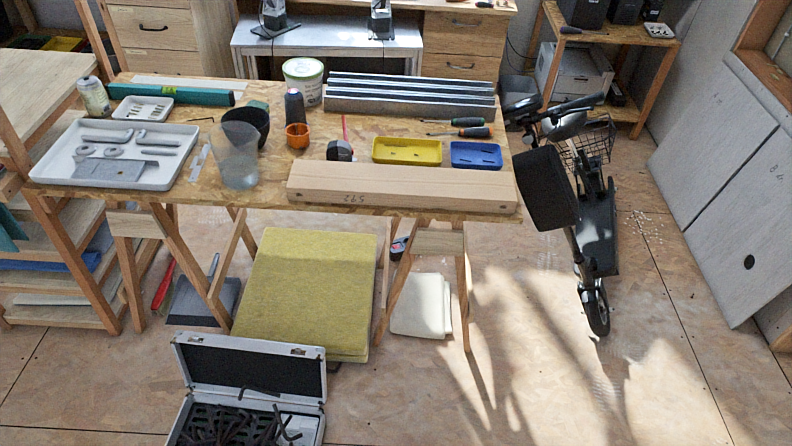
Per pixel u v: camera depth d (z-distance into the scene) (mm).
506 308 2102
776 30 2281
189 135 1495
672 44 2606
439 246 1510
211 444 1594
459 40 2562
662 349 1998
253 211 2436
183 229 2329
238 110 1467
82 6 1549
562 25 2695
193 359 1598
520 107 1659
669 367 1942
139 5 2559
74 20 3236
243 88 1700
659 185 2711
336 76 1721
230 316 1994
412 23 2503
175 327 1959
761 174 2074
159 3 2535
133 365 1838
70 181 1301
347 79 1679
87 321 1871
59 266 1745
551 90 2817
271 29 2342
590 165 2404
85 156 1369
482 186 1329
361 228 2391
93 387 1771
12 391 1746
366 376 1853
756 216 2060
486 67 2660
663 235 2460
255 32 2326
